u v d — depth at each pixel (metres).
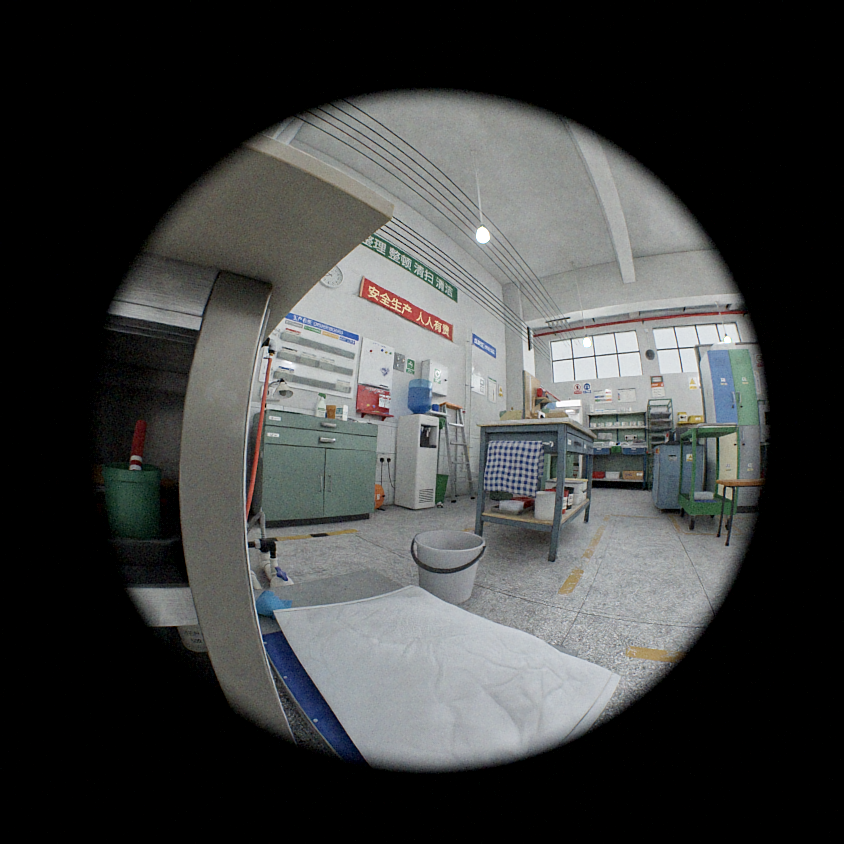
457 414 3.796
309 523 1.811
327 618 0.486
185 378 0.388
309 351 2.243
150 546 0.140
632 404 4.606
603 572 1.061
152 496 0.172
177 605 0.128
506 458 1.500
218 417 0.147
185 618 0.130
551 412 1.445
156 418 0.362
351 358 2.567
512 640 0.371
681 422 3.663
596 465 5.059
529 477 1.399
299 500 1.721
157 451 0.362
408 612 0.469
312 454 1.816
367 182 2.621
